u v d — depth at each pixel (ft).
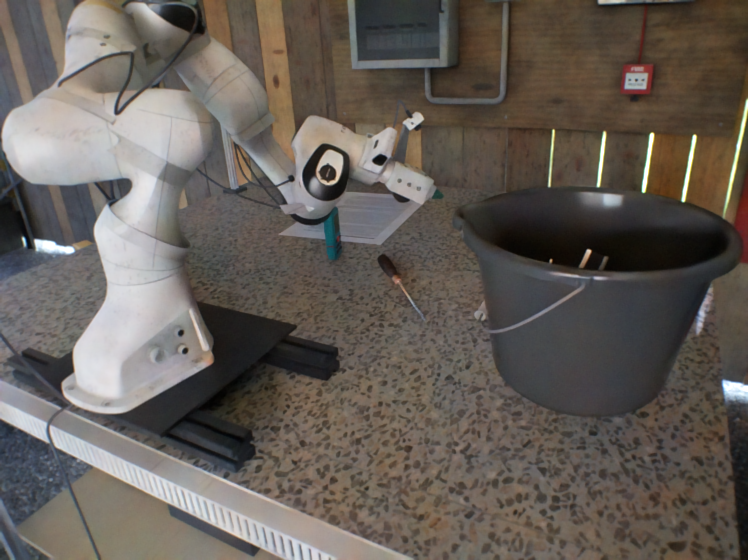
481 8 6.202
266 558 4.057
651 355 2.076
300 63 7.675
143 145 2.177
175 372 2.489
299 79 7.787
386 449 2.218
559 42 5.964
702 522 1.802
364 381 2.659
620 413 2.252
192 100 2.264
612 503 1.902
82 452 2.429
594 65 5.892
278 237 4.622
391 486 2.034
